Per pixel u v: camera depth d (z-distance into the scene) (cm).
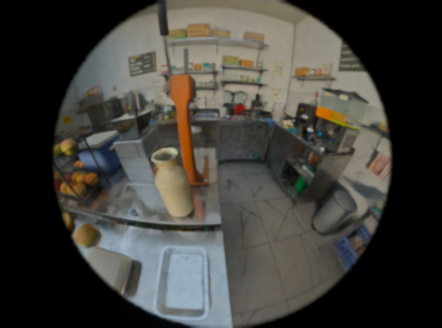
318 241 92.1
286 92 205.1
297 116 157.4
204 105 210.6
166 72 158.6
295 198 136.2
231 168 215.0
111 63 132.4
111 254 20.3
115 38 106.8
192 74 176.9
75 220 28.7
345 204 74.7
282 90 202.8
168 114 168.2
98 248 21.3
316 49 105.7
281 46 151.3
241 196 159.1
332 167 94.9
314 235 99.5
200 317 12.5
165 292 17.9
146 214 38.8
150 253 28.6
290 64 171.3
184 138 41.9
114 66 137.6
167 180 29.7
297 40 134.1
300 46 133.6
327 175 101.1
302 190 140.5
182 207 35.7
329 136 96.0
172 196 31.6
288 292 56.3
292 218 124.1
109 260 18.6
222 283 23.3
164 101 197.6
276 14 107.6
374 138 62.3
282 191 165.3
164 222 37.2
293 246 93.7
